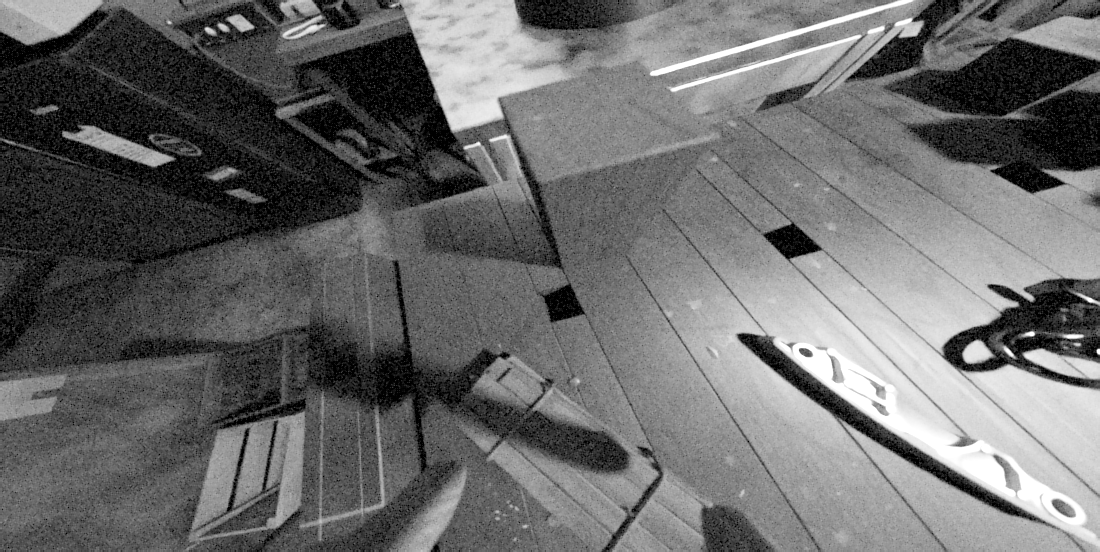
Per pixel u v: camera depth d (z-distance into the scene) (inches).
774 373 3.93
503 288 5.17
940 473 3.23
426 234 6.05
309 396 4.72
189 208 41.89
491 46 7.62
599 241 3.80
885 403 3.37
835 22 6.02
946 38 49.73
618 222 3.16
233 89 36.61
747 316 4.33
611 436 3.52
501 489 3.74
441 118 53.82
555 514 3.11
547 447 3.43
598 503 3.10
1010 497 2.83
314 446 4.33
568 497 3.17
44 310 53.26
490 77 6.86
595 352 4.40
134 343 46.48
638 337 4.42
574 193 2.17
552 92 2.32
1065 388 3.42
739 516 2.11
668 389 4.02
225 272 51.24
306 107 37.17
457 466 2.59
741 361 4.05
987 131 5.29
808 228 4.88
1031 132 5.04
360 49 38.88
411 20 9.27
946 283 4.16
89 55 23.68
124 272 55.15
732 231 5.06
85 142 28.13
